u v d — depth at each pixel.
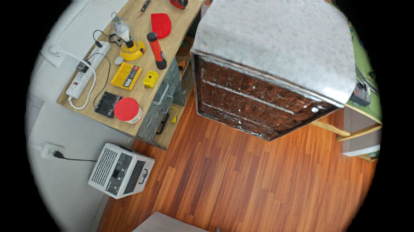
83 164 0.906
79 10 0.555
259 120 1.116
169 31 0.739
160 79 0.685
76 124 0.773
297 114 0.850
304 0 0.706
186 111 1.553
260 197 1.320
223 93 0.961
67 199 0.824
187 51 1.200
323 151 1.438
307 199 1.309
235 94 0.917
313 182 1.352
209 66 0.769
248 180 1.363
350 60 0.592
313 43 0.611
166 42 0.739
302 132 1.495
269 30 0.625
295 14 0.664
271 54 0.608
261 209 1.290
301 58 0.587
